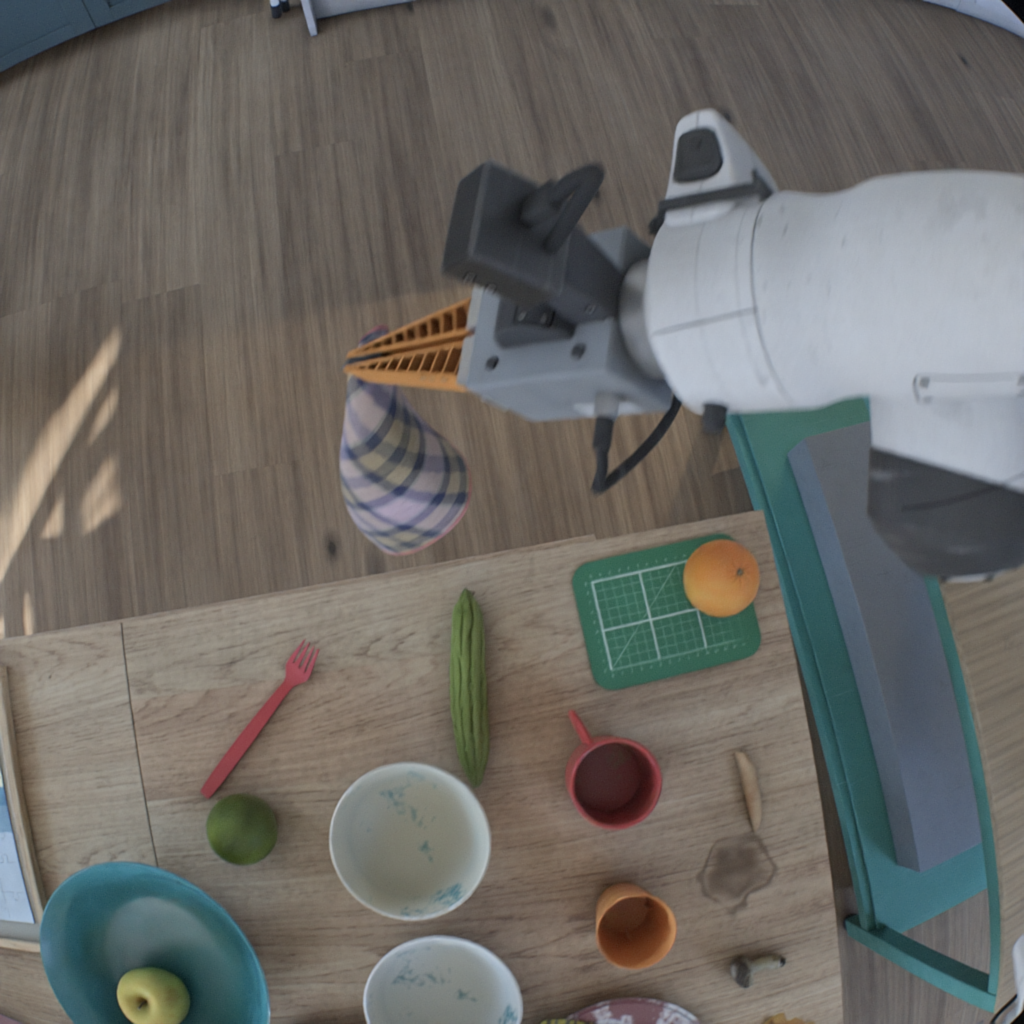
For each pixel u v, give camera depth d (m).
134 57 1.927
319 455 1.679
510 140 1.827
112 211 1.816
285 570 1.632
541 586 0.864
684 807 0.815
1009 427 0.314
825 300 0.278
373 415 0.552
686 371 0.326
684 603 0.855
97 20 1.791
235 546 1.643
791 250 0.284
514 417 1.688
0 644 0.859
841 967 1.444
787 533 1.479
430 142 1.829
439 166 1.814
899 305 0.258
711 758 0.825
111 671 0.852
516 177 0.305
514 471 1.665
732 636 0.847
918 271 0.250
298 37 1.914
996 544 0.321
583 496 1.653
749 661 0.844
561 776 0.825
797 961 0.776
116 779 0.828
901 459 0.346
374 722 0.839
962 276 0.240
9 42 1.709
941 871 1.340
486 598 0.863
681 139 0.339
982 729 0.871
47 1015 0.762
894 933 1.269
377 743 0.834
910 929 1.454
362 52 1.895
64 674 0.851
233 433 1.692
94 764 0.831
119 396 1.715
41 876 0.803
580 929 0.791
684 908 0.793
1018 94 1.891
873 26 1.922
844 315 0.275
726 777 0.821
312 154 1.830
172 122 1.867
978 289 0.238
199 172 1.830
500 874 0.805
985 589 0.906
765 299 0.290
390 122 1.844
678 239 0.318
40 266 1.792
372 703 0.843
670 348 0.323
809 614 1.448
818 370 0.296
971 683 0.883
